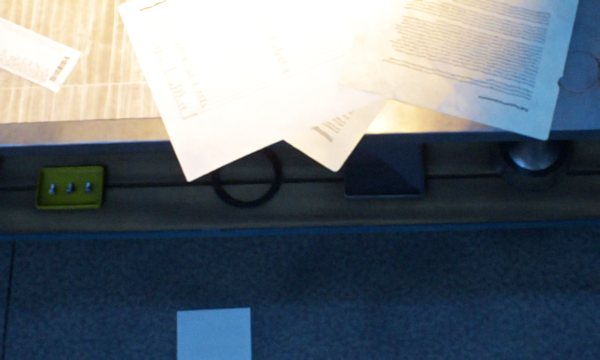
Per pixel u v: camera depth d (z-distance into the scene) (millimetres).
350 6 1300
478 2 1295
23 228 1567
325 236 2029
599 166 1561
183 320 1969
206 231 1575
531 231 2011
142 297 1994
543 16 1279
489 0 1296
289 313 1966
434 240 2013
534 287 1961
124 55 1288
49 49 1298
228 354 1937
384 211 1548
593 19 1278
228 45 1284
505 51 1260
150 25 1305
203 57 1280
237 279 2000
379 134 1225
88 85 1272
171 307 1982
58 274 2023
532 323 1931
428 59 1262
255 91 1255
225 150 1227
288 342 1941
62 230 1569
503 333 1926
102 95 1265
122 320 1976
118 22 1310
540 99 1231
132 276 2014
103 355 1948
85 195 1583
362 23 1285
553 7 1283
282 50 1274
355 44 1271
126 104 1258
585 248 1989
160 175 1593
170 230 1596
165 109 1251
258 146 1225
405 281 1981
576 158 1569
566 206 1536
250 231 1593
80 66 1285
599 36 1267
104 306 1990
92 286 2009
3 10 1330
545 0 1289
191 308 1980
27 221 1571
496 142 1561
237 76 1266
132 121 1248
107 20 1313
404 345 1927
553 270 1974
